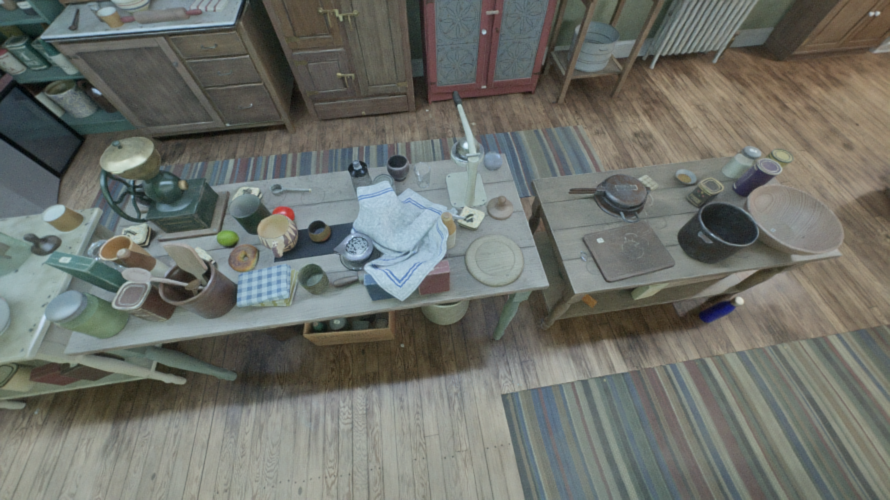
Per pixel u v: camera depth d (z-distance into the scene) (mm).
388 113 2720
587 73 2636
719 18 2782
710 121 2651
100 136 2596
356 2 1992
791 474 1455
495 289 1074
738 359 1706
